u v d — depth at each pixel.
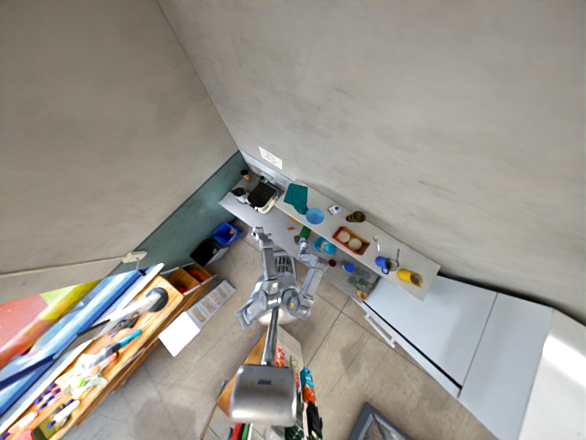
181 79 0.645
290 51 0.362
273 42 0.367
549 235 0.377
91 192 0.647
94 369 1.180
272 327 0.765
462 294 0.797
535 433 0.457
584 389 0.485
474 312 0.713
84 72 0.444
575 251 0.374
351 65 0.315
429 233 0.686
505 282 0.666
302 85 0.421
